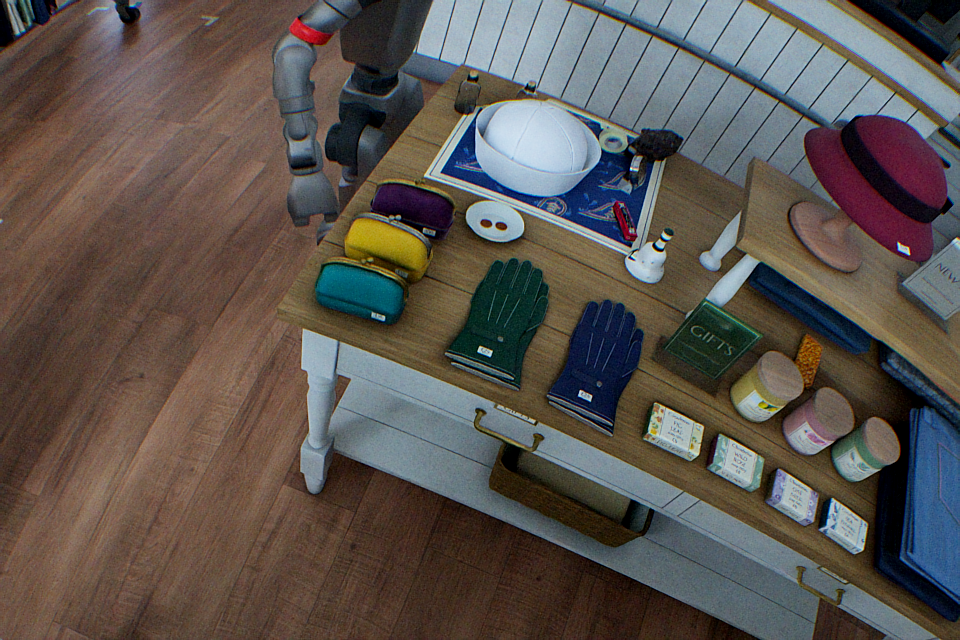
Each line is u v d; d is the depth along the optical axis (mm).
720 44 1563
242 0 2061
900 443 1081
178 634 1594
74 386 1645
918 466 997
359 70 1054
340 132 1131
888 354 1147
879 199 689
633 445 1014
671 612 1845
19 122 1760
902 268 920
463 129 1091
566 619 1783
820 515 1067
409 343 975
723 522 1152
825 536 1061
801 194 898
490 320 993
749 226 846
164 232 1776
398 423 1588
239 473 1690
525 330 1003
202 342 1734
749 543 1180
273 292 1800
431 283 1003
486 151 1010
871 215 705
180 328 1730
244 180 1860
